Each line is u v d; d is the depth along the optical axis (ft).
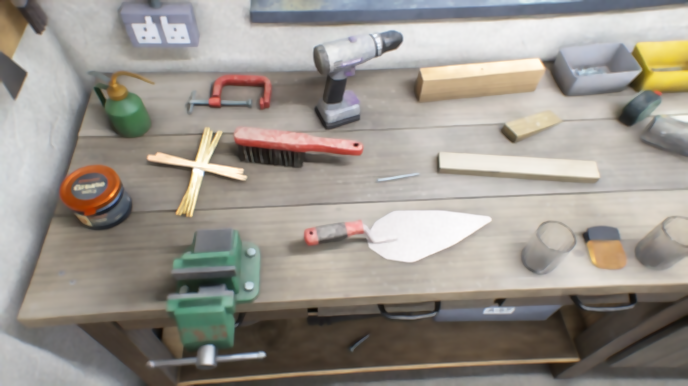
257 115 3.808
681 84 3.960
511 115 3.870
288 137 3.313
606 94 4.024
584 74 4.132
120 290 2.935
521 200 3.391
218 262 2.564
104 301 2.894
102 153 3.541
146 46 3.684
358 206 3.328
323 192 3.390
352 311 3.474
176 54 3.926
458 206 3.349
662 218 3.332
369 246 3.141
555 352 5.035
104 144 3.590
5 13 3.002
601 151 3.668
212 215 3.257
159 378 4.491
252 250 3.019
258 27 3.764
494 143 3.695
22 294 3.178
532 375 5.596
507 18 3.866
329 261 3.075
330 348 4.986
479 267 3.080
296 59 4.034
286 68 4.104
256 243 3.139
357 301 3.009
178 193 3.354
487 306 3.558
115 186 3.037
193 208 3.270
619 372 5.657
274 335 5.051
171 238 3.147
